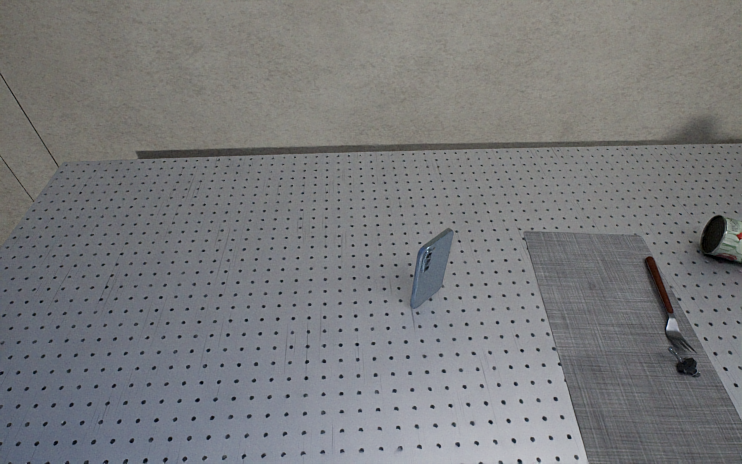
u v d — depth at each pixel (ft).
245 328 2.176
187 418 1.853
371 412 1.878
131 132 3.561
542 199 2.889
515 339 2.136
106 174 3.063
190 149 3.698
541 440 1.792
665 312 2.242
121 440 1.784
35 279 2.386
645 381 1.971
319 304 2.283
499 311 2.254
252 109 3.428
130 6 2.843
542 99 3.397
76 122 3.481
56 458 1.728
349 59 3.142
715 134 3.653
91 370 2.005
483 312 2.250
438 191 2.942
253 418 1.856
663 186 2.995
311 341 2.127
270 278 2.405
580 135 3.649
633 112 3.489
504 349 2.097
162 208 2.809
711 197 2.913
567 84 3.304
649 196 2.917
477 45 3.077
